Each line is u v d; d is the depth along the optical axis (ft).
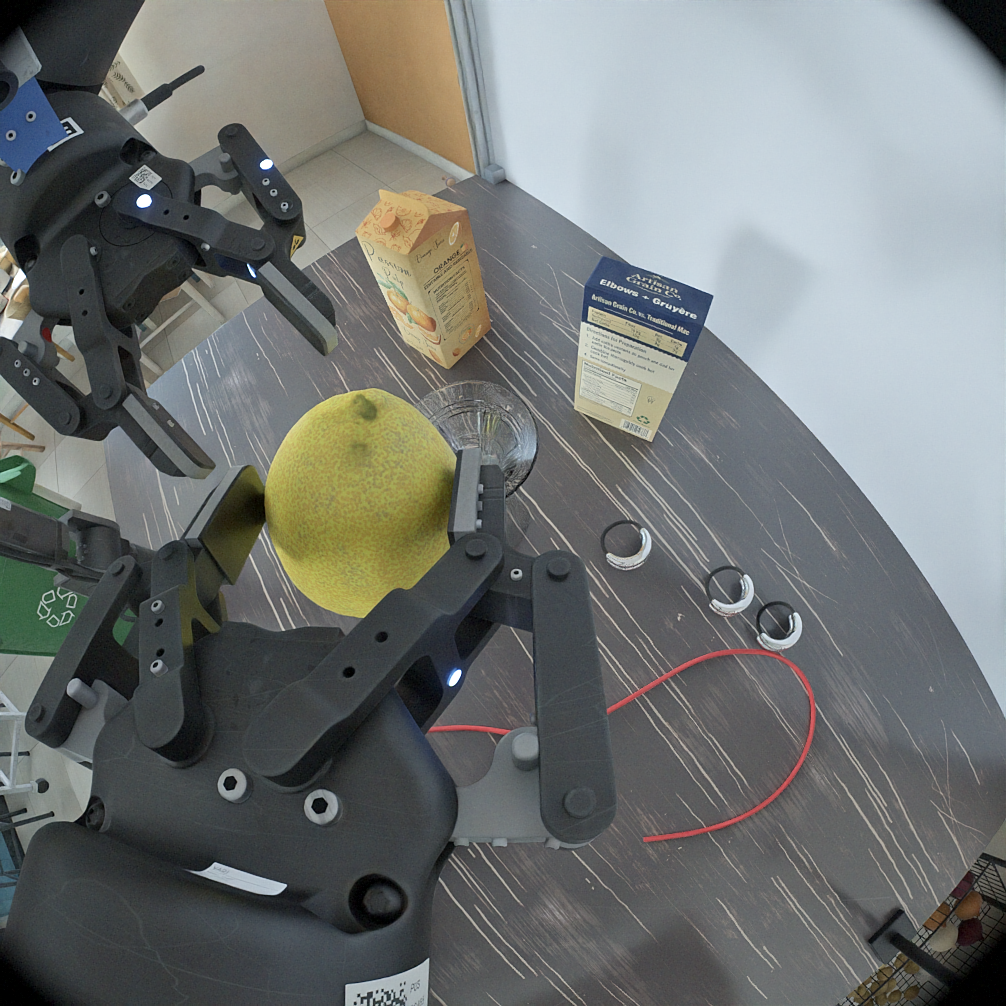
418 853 0.185
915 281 0.833
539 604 0.288
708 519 1.548
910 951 0.703
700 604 1.457
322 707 0.220
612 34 1.042
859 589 1.375
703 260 1.560
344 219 6.071
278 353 2.068
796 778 1.199
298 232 0.471
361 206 6.134
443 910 1.200
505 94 1.731
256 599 1.660
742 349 1.698
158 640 0.259
